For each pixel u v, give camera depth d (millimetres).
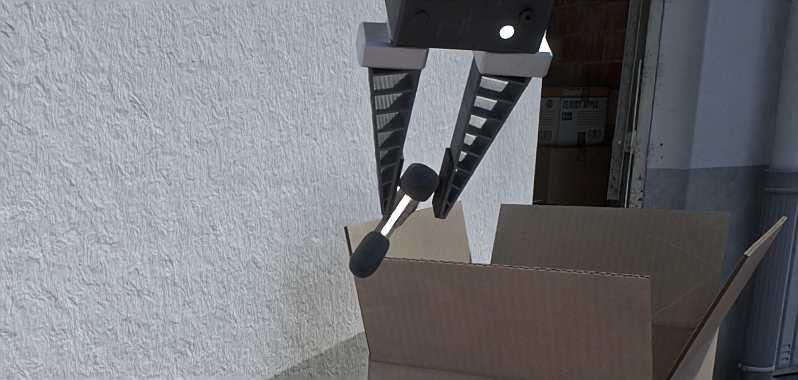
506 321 785
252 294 888
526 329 780
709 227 1002
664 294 1019
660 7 3681
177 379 797
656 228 1029
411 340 854
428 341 844
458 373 852
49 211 637
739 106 3765
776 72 3793
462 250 1098
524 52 418
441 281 792
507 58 434
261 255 893
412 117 1172
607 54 4273
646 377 752
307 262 977
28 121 609
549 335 773
